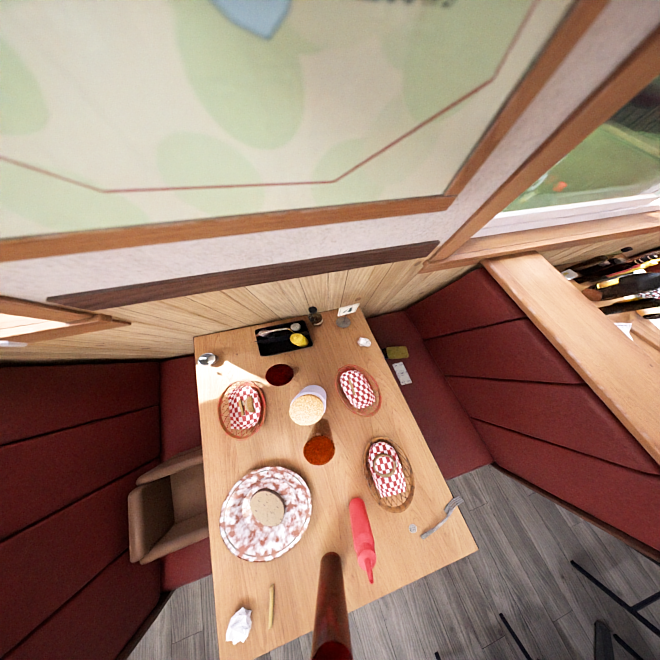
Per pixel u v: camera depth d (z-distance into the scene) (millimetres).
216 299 432
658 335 778
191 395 830
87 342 498
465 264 582
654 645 894
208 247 268
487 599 921
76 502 499
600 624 896
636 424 383
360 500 494
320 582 434
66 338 445
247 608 411
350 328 716
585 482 508
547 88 174
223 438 540
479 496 1093
